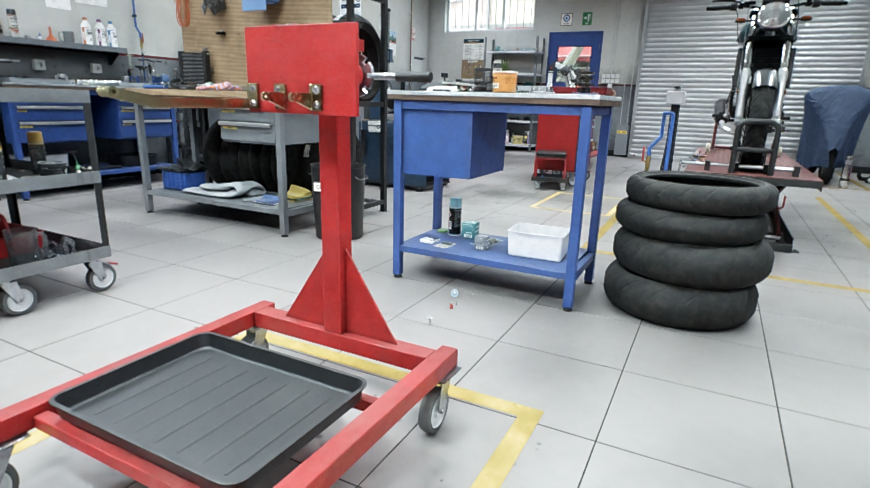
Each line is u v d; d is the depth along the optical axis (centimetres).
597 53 932.6
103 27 499.2
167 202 434.8
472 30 1034.0
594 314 229.2
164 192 383.3
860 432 150.3
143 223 363.2
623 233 232.0
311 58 123.7
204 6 375.4
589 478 128.5
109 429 102.8
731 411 158.8
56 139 436.3
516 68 1002.6
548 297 247.7
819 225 423.7
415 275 273.0
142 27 549.6
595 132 963.4
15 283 206.4
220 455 102.7
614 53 920.3
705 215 204.7
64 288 240.5
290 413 116.9
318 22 346.8
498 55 1012.6
